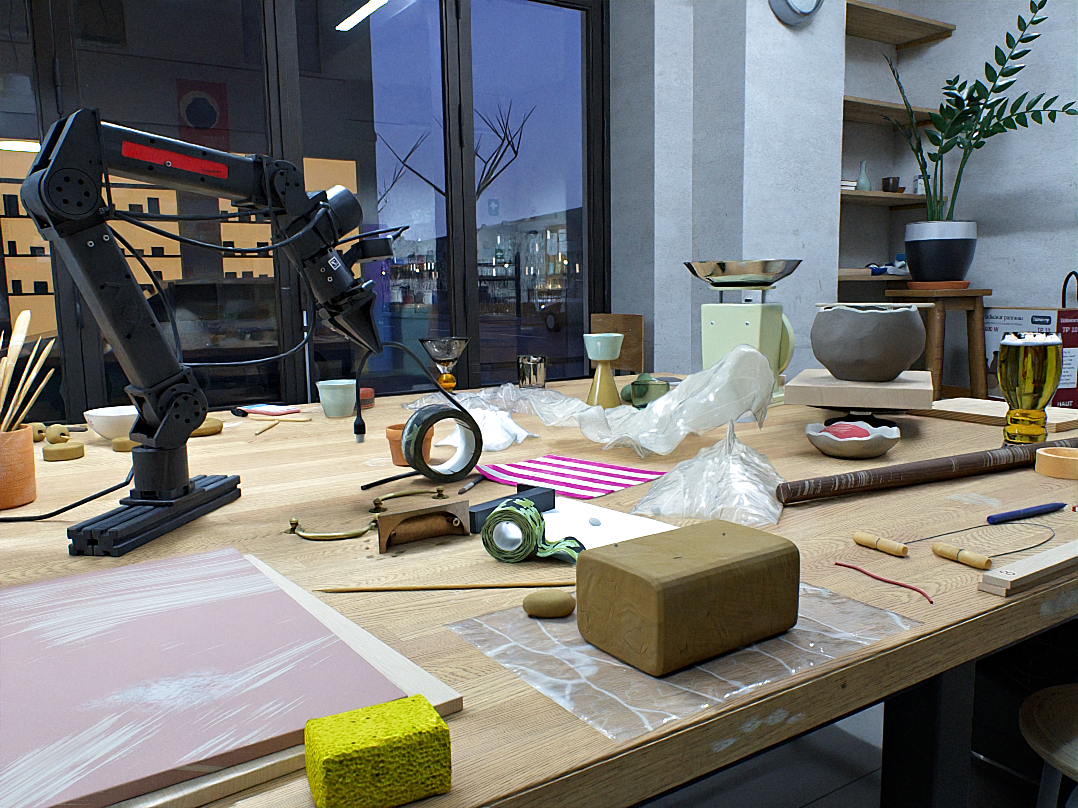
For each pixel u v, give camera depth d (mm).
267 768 486
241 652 615
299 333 3269
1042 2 3624
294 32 3151
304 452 1481
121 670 589
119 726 513
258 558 897
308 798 471
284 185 1074
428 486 1209
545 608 715
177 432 1005
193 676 578
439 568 854
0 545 960
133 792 456
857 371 1534
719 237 3729
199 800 464
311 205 1103
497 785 480
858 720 2124
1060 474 1190
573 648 658
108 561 896
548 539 943
